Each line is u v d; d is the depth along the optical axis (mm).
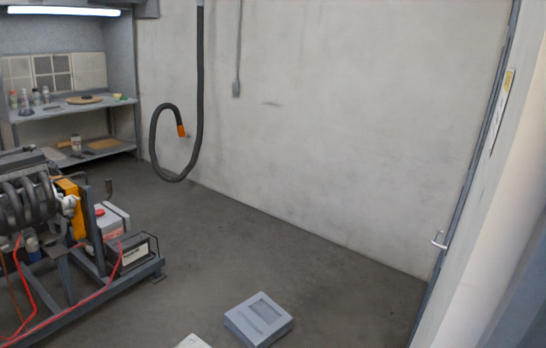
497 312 410
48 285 2154
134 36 3855
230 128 3346
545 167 352
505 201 388
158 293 2226
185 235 2898
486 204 451
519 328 372
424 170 2345
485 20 1863
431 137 2255
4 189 1456
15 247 1528
